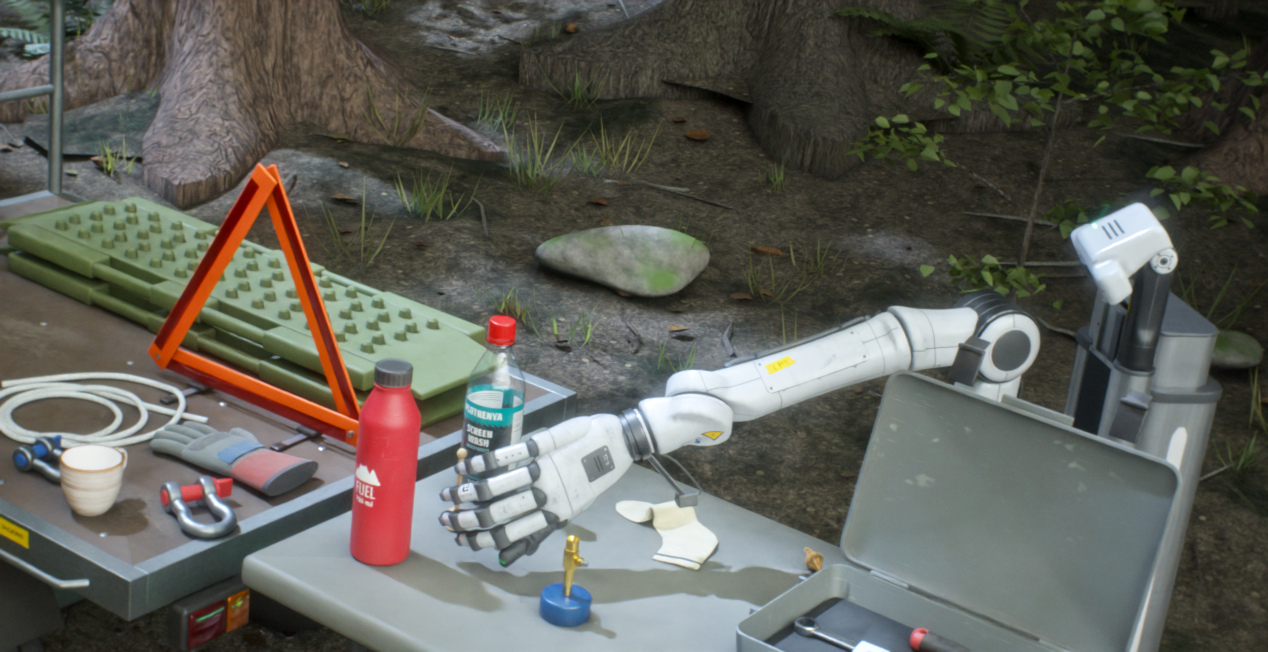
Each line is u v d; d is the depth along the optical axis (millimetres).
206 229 3679
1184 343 2617
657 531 2661
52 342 3334
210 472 2960
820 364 2556
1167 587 2743
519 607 2431
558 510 2470
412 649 2332
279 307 3366
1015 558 2388
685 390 2517
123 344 3361
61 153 3997
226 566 2788
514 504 2458
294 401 3111
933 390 2446
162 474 2937
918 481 2454
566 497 2471
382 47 7260
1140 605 2297
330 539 2535
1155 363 2628
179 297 3360
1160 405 2629
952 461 2432
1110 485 2329
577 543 2389
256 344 3341
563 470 2467
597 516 2681
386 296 3470
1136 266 2444
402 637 2342
